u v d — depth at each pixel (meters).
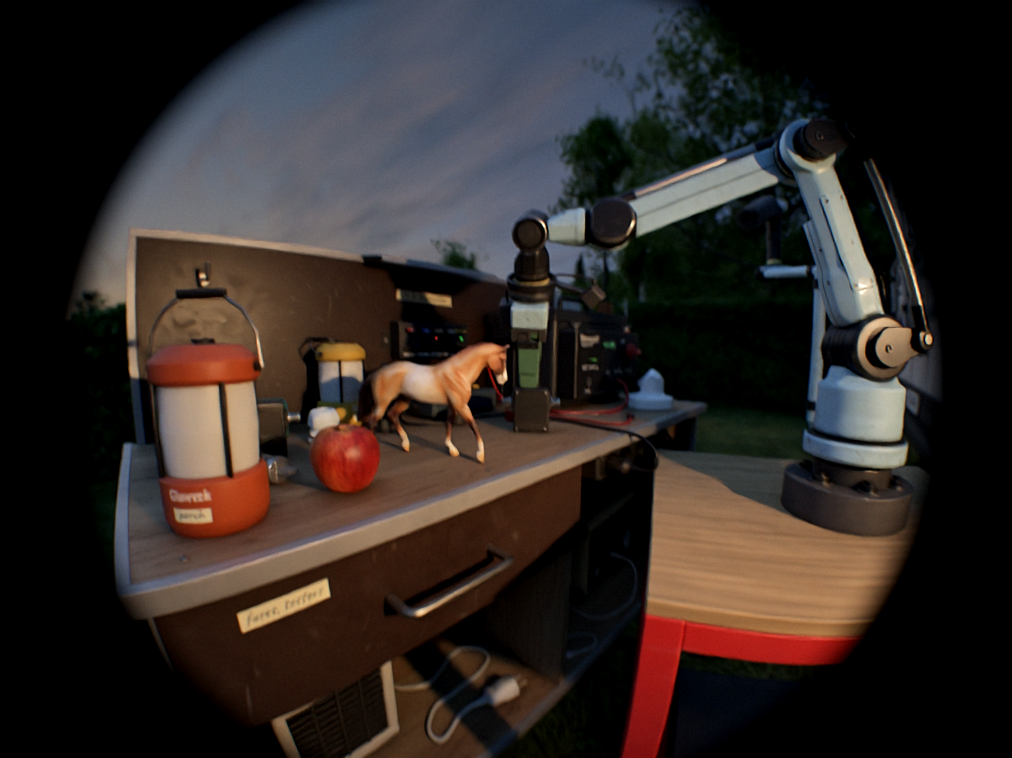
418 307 0.873
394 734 0.499
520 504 0.468
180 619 0.219
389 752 0.476
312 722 0.399
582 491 1.030
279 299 0.660
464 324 0.975
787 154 0.386
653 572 0.332
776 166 0.418
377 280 0.795
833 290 0.399
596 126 5.801
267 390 0.658
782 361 4.520
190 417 0.261
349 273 0.750
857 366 0.382
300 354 0.695
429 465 0.470
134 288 0.498
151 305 0.519
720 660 0.951
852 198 0.378
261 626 0.260
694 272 30.042
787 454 2.933
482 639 0.729
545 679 0.628
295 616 0.279
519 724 0.536
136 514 0.297
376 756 0.467
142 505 0.317
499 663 0.666
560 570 0.594
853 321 0.390
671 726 0.602
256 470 0.301
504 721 0.542
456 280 0.945
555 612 0.607
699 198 0.447
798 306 4.311
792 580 0.303
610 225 0.444
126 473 0.393
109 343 1.945
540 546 0.507
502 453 0.523
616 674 0.939
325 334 0.726
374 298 0.793
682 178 0.479
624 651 1.038
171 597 0.206
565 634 0.606
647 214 0.465
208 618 0.232
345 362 0.654
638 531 1.094
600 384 0.909
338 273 0.734
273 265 0.646
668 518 0.441
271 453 0.479
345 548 0.295
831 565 0.317
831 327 0.437
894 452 0.359
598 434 0.637
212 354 0.267
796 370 4.437
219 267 0.585
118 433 2.061
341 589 0.306
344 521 0.317
